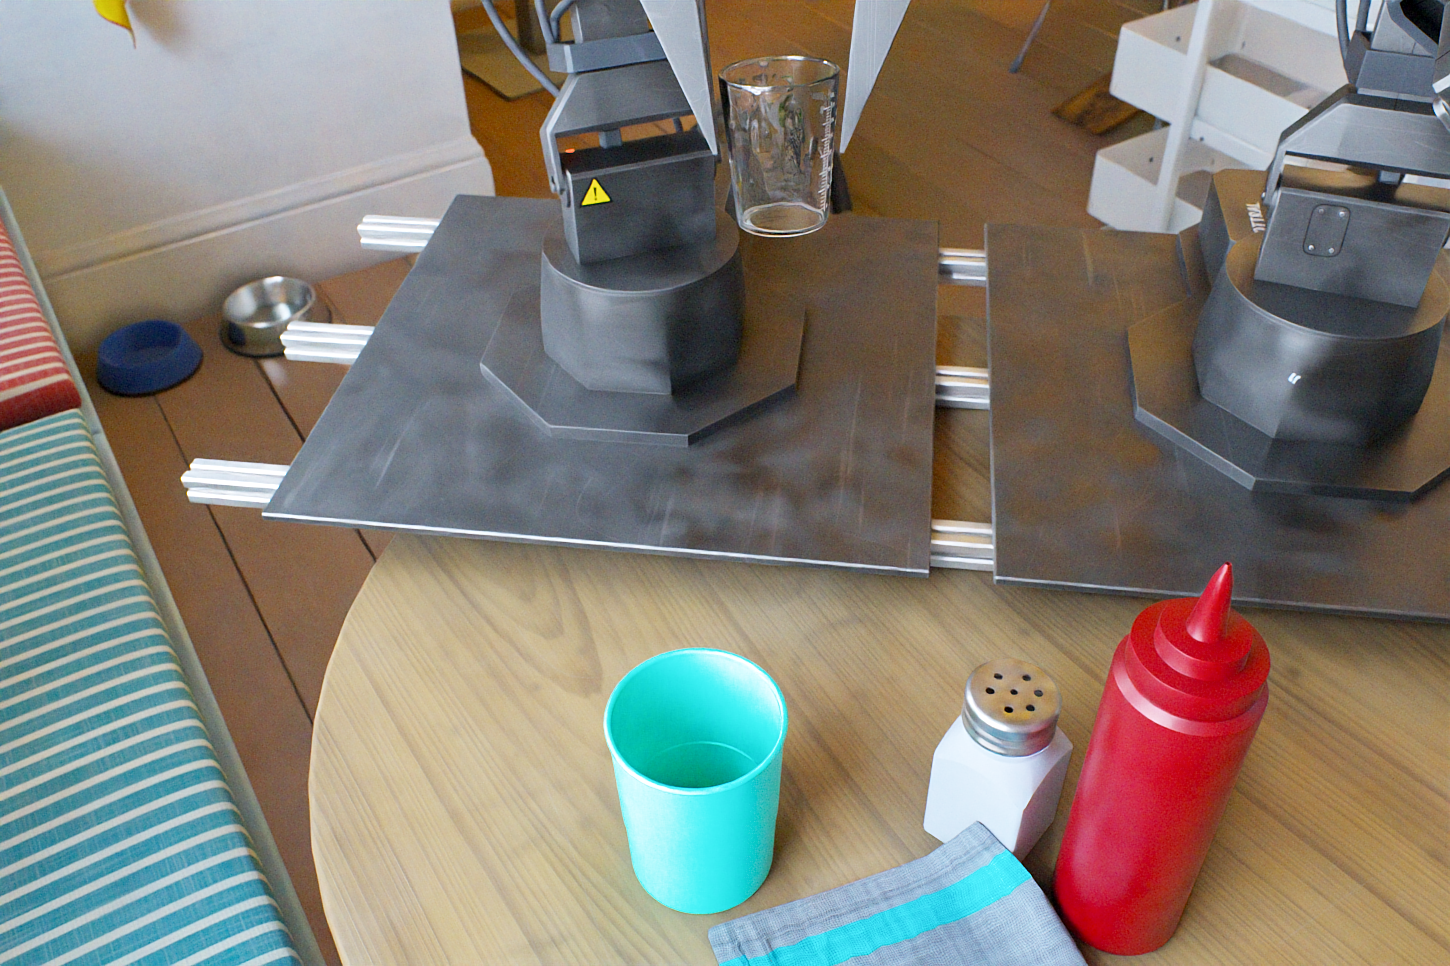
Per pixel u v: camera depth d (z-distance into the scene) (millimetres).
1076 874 532
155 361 2073
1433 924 555
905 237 951
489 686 666
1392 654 671
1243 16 1874
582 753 632
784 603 707
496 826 601
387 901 573
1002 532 708
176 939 820
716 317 784
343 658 682
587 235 763
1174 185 1744
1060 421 782
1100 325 859
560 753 632
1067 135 2734
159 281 2179
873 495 734
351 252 2343
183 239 2169
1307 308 724
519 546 745
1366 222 704
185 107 2065
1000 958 542
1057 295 888
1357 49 681
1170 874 503
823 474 748
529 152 2718
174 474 1934
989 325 862
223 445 1985
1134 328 840
